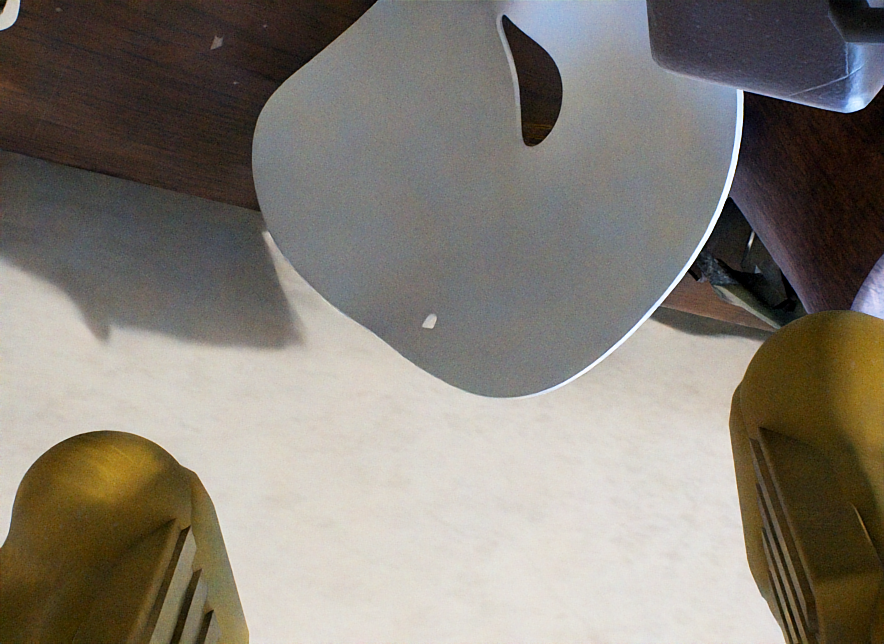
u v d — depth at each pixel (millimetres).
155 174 473
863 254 302
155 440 460
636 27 361
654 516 561
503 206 411
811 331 138
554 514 533
